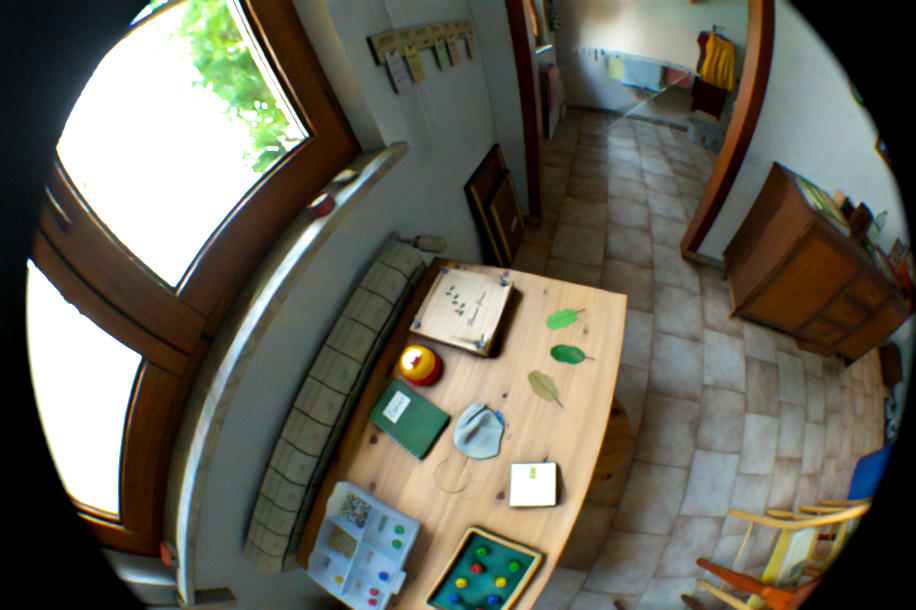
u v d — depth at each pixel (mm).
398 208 705
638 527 716
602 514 796
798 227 435
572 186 1827
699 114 1854
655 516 718
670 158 1881
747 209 809
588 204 1693
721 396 885
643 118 2352
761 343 918
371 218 620
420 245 672
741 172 693
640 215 1557
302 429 444
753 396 811
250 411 390
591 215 1632
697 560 501
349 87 431
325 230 450
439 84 666
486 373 505
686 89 1690
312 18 251
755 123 462
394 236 715
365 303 575
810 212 347
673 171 1769
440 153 809
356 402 551
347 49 343
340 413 510
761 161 573
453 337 523
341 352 544
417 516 382
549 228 1635
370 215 613
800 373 717
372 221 626
